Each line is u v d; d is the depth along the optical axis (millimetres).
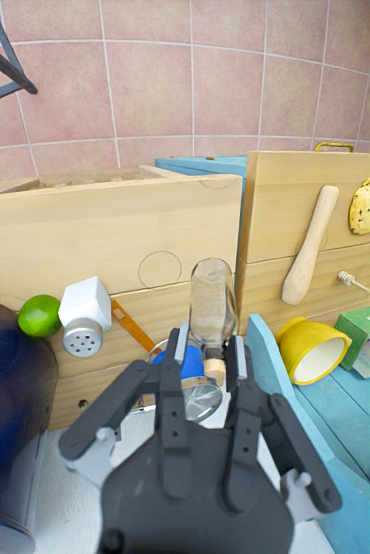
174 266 322
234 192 295
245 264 363
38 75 777
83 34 754
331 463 259
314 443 283
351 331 473
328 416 414
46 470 368
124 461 92
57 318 259
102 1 718
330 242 387
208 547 71
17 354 246
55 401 382
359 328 454
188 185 275
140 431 431
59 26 722
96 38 772
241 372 142
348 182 338
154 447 97
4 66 520
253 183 303
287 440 112
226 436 107
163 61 866
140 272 312
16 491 168
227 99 998
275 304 420
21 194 231
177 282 336
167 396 113
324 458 267
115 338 353
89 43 774
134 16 767
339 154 311
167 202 278
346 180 335
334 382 478
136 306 336
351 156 318
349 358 481
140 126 960
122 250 290
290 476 101
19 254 256
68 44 757
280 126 1120
